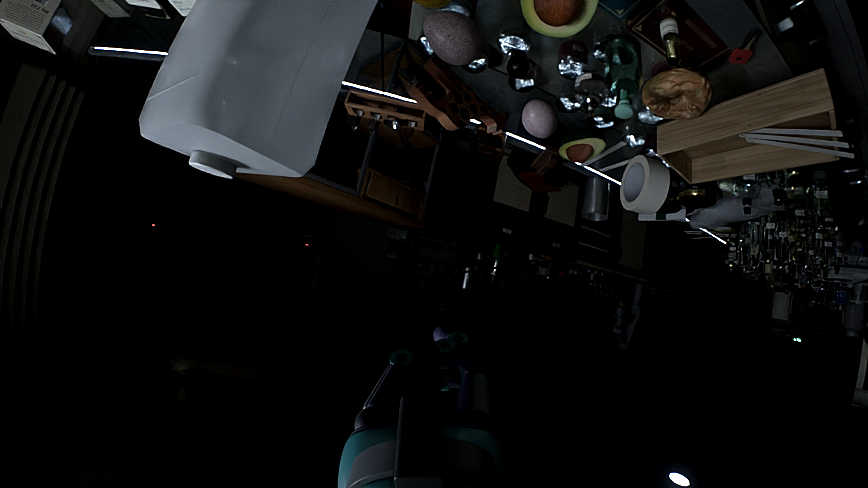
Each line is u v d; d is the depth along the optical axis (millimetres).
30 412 519
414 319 4131
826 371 2248
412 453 66
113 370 1137
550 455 1858
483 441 94
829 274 549
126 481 614
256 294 3778
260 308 3693
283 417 1594
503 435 2094
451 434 92
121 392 1028
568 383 3669
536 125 383
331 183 1074
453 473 73
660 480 1507
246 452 1153
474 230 1986
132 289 2230
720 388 3911
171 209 2764
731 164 321
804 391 2484
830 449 1462
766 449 1731
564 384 3606
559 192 2085
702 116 281
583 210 628
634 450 1954
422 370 146
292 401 1820
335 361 2810
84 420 710
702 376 4458
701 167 373
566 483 1520
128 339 1522
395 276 4361
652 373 4712
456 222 2662
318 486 1130
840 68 496
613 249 2227
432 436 72
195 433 1093
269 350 2513
